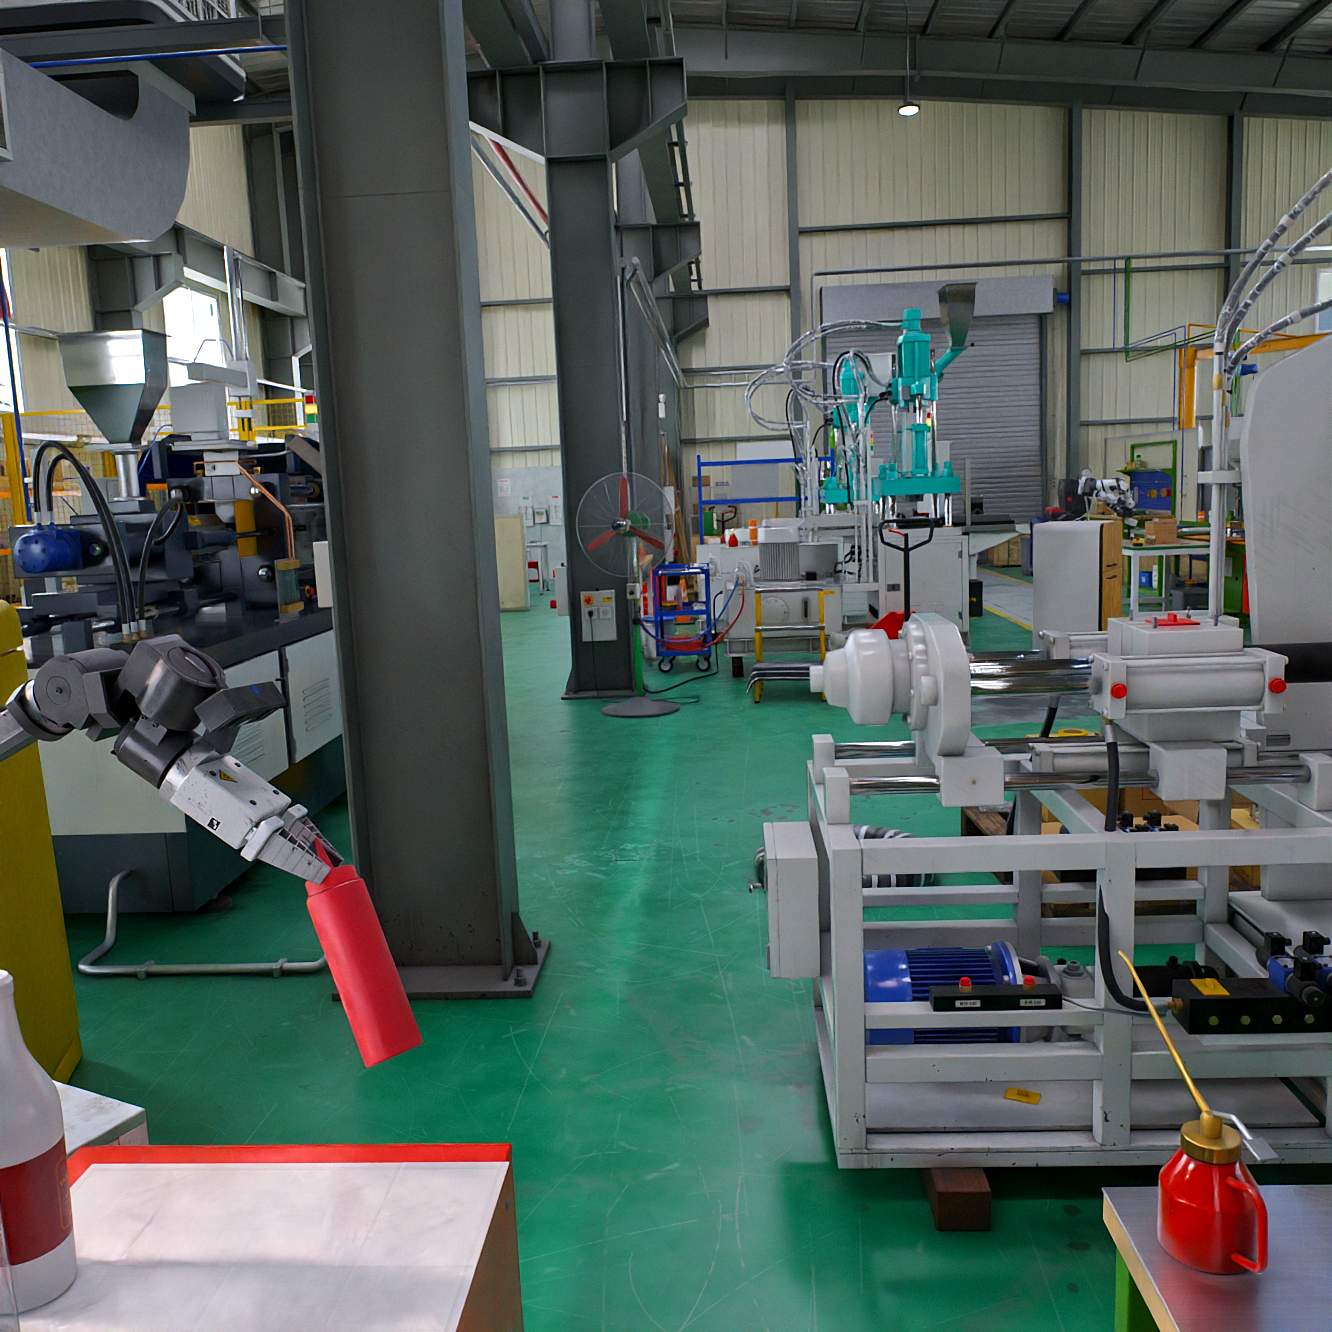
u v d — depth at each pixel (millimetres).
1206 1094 2591
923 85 18595
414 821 3704
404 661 3627
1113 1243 2316
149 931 4264
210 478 5863
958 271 19166
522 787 6121
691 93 18807
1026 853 2331
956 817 5249
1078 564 8978
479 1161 1173
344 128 3397
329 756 5715
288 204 19420
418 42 3350
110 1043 3378
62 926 3222
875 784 2520
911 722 2618
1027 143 18805
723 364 19598
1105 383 19303
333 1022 3456
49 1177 976
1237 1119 998
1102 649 2788
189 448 5624
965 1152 2434
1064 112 18708
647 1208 2498
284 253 18354
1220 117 18574
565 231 8318
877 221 19118
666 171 10928
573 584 8697
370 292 3463
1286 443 2834
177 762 1019
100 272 13587
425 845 3714
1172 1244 1040
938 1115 2557
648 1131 2798
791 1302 2191
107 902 4261
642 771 6354
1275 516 2861
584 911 4280
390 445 3528
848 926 2372
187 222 16099
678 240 13067
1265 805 2676
